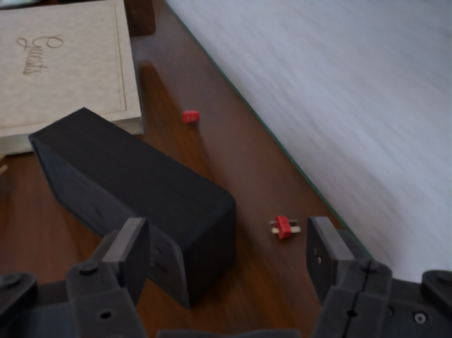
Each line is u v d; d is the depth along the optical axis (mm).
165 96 448
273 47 345
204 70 490
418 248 236
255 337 85
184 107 431
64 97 399
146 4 657
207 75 481
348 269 108
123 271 117
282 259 284
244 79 427
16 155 375
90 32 514
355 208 289
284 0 307
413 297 104
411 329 102
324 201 326
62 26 529
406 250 247
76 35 507
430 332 101
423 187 219
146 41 553
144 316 254
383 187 252
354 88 254
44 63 453
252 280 272
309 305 258
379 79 230
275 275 275
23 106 388
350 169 282
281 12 316
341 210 308
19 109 384
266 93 383
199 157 369
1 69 443
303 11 286
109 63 451
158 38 560
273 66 354
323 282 127
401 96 217
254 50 383
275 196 331
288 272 276
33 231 307
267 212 318
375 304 84
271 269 278
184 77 478
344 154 284
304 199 328
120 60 456
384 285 100
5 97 400
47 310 102
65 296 106
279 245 294
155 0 670
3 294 98
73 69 441
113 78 426
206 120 412
